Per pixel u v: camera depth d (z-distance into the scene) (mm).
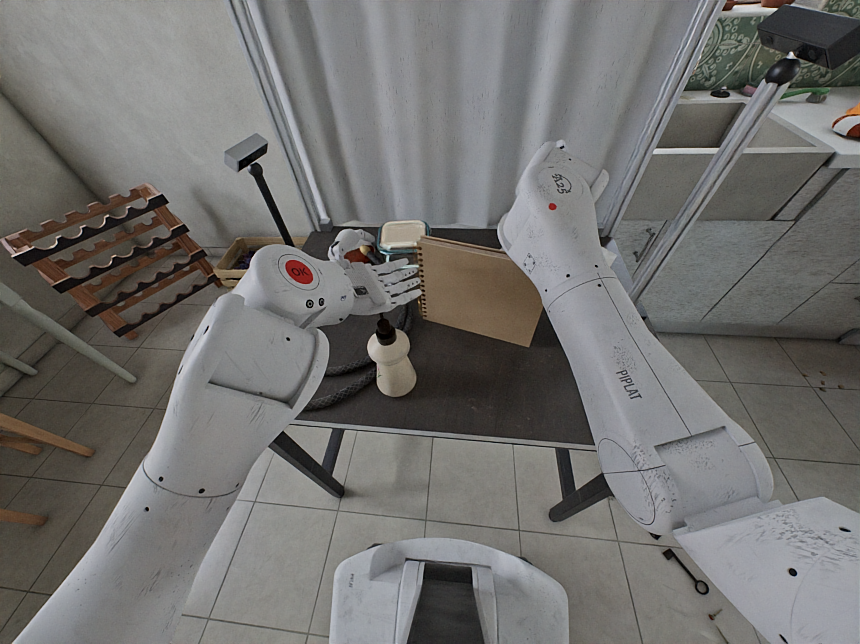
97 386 1562
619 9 550
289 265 296
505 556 783
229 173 1712
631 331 292
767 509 233
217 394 233
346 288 359
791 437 1249
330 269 343
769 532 177
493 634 606
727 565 189
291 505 1183
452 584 653
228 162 560
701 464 239
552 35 583
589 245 332
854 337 1462
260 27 618
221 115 1489
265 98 674
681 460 242
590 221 342
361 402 570
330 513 1159
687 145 1245
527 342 619
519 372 594
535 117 689
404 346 490
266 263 278
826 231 1047
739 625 923
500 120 694
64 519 1189
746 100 1134
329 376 608
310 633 958
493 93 657
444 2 567
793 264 1155
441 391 576
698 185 472
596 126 687
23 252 1281
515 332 611
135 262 2156
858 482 1139
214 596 1023
